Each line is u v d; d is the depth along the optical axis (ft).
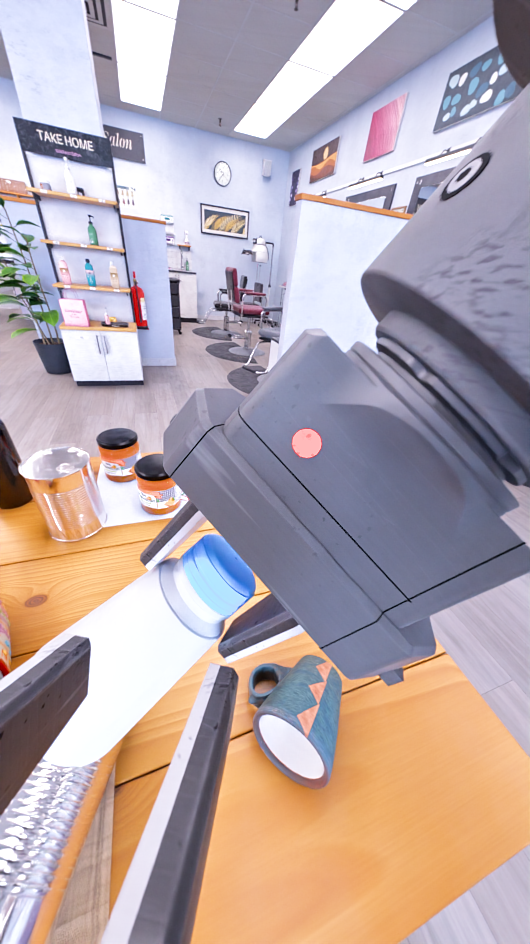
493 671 3.458
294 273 6.658
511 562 0.227
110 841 0.670
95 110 7.095
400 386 0.211
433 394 0.218
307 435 0.257
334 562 0.279
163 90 13.576
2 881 0.483
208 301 22.285
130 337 8.951
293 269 6.606
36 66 6.522
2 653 0.791
